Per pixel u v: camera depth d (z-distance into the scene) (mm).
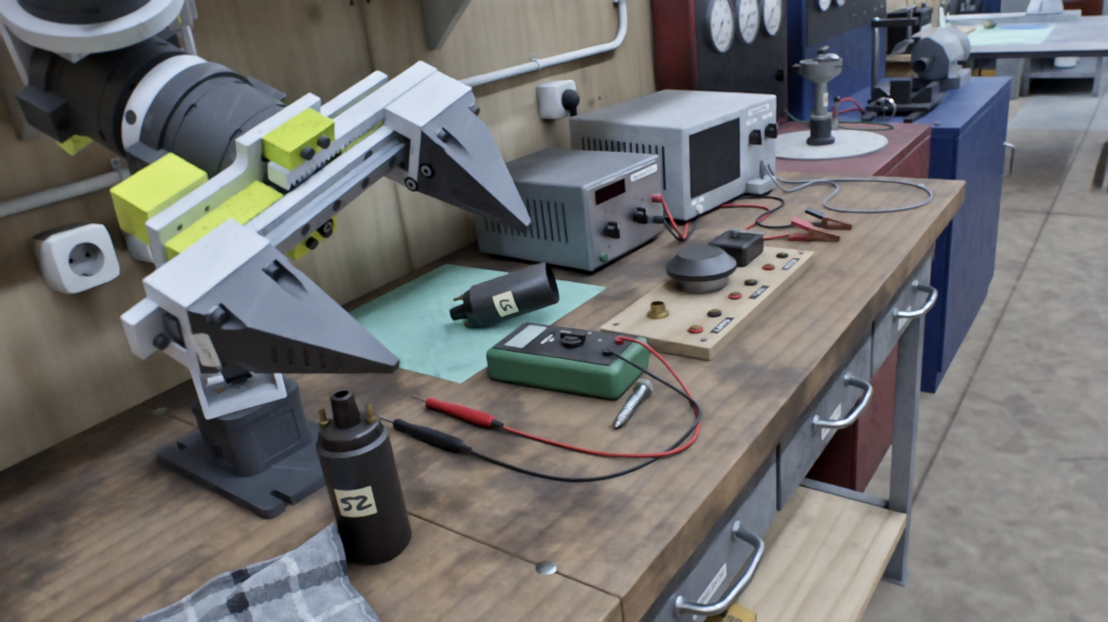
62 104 357
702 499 704
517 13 1475
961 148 2253
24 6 319
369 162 372
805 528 1726
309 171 346
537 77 1547
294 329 298
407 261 1343
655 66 1889
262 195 335
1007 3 6198
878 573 1582
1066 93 6472
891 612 1730
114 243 954
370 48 1218
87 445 913
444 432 855
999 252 3526
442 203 1390
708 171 1415
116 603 657
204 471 814
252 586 602
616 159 1309
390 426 880
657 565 647
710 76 1877
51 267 867
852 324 999
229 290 293
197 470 818
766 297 1048
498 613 603
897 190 1466
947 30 2743
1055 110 5950
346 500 644
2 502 819
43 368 908
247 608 591
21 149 858
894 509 1743
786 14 2344
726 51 1926
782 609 1522
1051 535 1885
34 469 875
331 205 352
